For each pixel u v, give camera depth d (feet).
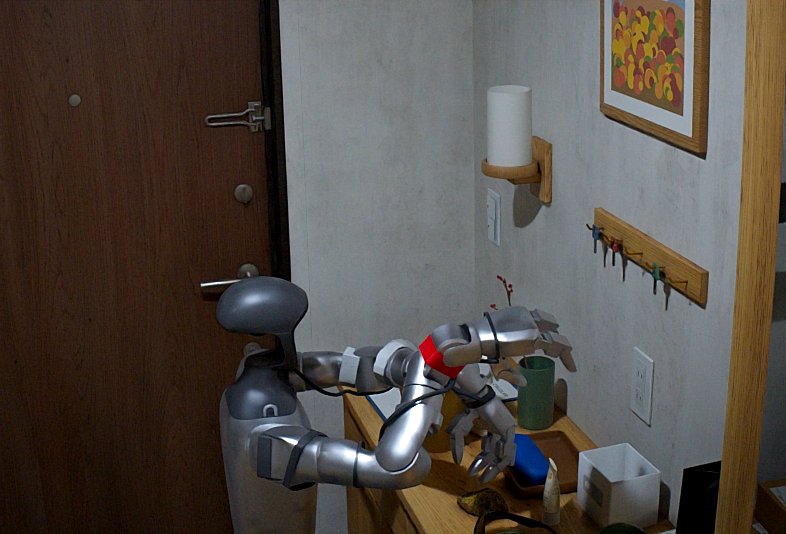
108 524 9.150
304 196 8.668
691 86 5.468
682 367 5.830
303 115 8.552
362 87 8.607
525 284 8.008
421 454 5.055
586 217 6.925
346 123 8.632
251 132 8.798
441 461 6.872
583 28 6.765
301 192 8.658
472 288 9.100
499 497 6.211
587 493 6.138
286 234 8.666
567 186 7.177
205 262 8.911
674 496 5.963
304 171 8.632
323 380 6.194
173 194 8.760
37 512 9.004
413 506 6.364
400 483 5.023
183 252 8.860
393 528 7.018
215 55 8.633
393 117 8.700
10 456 8.871
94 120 8.532
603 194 6.666
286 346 5.615
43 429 8.886
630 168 6.299
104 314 8.819
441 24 8.645
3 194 8.489
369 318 8.962
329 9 8.447
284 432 5.341
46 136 8.479
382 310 8.972
